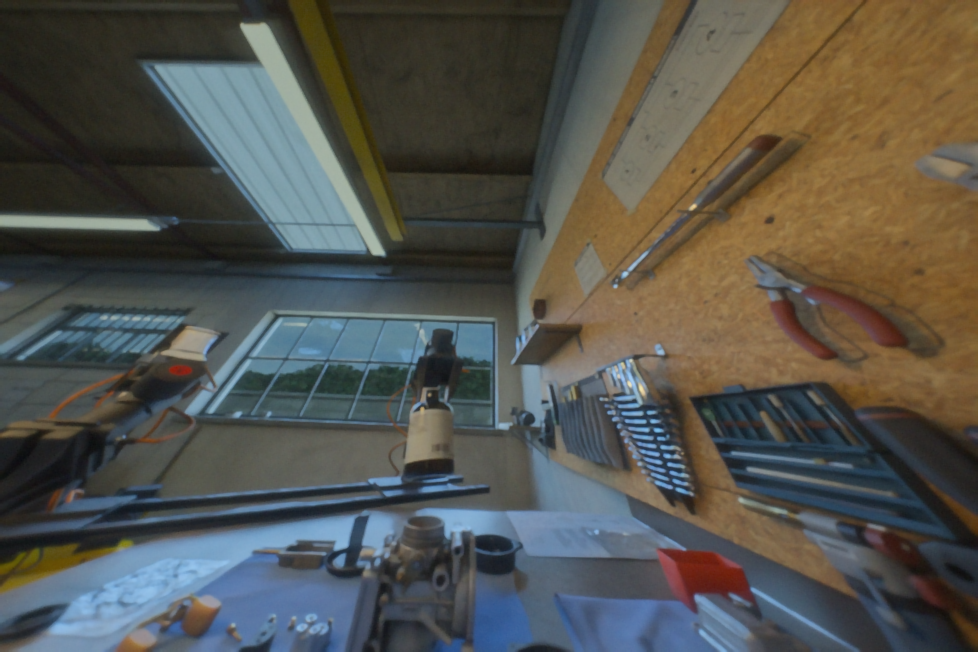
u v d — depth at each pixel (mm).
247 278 2814
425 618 201
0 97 1746
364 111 1024
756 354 301
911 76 202
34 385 1924
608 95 791
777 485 271
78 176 2213
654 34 529
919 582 171
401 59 1507
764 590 291
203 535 379
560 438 938
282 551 322
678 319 421
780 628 242
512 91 1611
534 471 1407
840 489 216
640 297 523
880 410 186
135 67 1585
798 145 272
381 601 201
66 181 2257
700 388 372
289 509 461
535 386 1500
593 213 771
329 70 839
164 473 1541
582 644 212
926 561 182
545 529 445
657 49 516
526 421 1237
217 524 409
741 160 292
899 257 202
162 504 467
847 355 227
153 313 2581
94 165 1955
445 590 213
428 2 1254
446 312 2484
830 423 231
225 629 216
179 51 1516
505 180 1987
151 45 1499
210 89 1723
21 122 1872
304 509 472
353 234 2706
